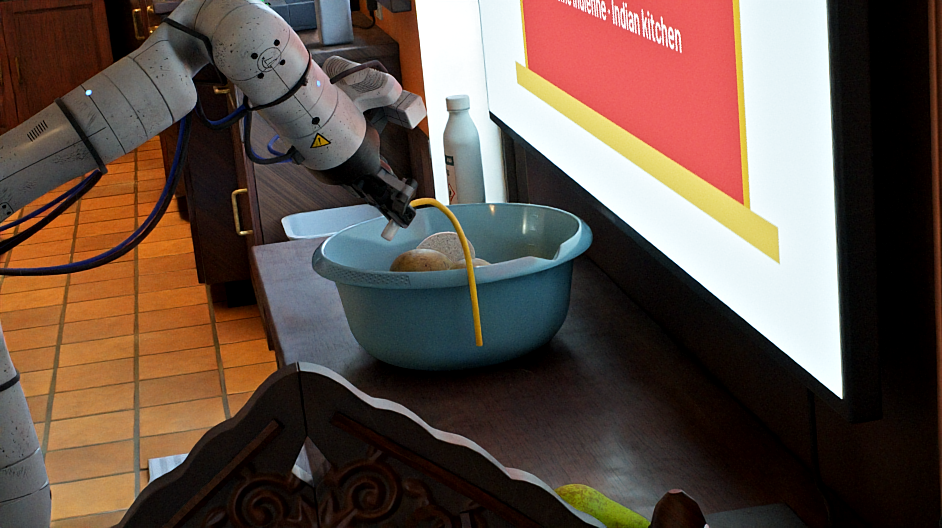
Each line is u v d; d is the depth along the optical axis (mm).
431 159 3668
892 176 1290
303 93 1536
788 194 1340
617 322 2030
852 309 1258
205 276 4692
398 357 1894
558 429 1714
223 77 1495
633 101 1754
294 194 3977
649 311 2052
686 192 1613
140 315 4759
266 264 2437
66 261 5428
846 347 1267
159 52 1454
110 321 4729
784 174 1342
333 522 946
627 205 1838
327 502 944
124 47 7608
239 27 1453
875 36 1284
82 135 1427
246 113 1526
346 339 2065
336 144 1592
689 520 975
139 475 3604
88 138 1432
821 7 1218
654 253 1759
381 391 1873
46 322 4782
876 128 1307
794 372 1387
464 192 2465
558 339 1989
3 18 7058
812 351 1337
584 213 2318
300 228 3936
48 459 3743
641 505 1518
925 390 1286
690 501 981
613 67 1814
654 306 2026
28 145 1440
